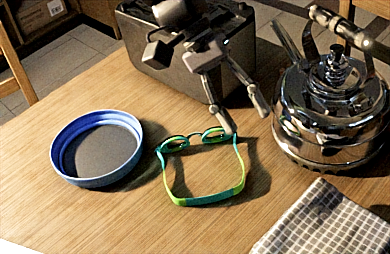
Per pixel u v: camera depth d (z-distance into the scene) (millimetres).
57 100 959
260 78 916
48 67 2452
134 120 835
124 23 877
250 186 718
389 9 1055
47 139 870
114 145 823
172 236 669
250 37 816
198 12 497
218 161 767
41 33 2523
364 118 634
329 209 593
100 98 942
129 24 865
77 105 936
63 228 705
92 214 719
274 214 672
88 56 2471
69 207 736
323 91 662
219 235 659
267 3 2632
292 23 2430
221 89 820
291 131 683
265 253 550
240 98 879
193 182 740
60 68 2425
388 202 654
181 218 691
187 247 651
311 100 671
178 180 748
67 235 694
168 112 878
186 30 501
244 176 735
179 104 891
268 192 704
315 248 546
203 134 782
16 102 2253
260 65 948
